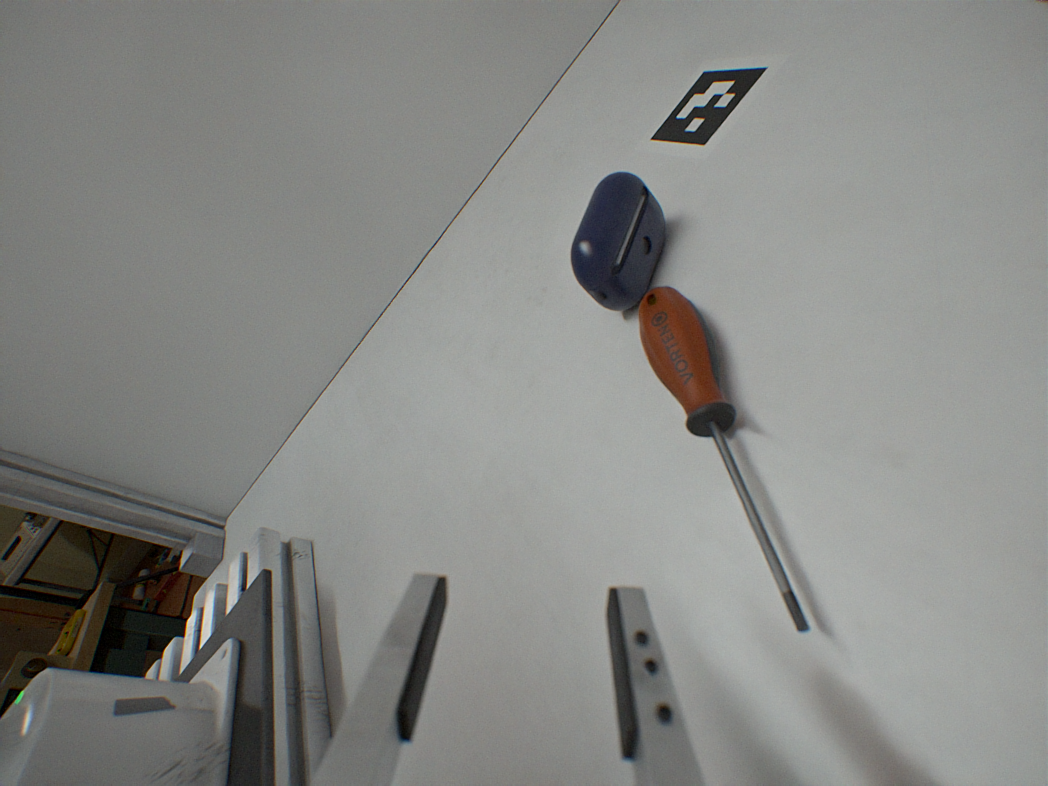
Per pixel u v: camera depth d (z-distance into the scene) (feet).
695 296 0.783
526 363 1.001
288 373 1.638
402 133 1.453
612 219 0.770
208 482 1.698
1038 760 0.363
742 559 0.561
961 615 0.424
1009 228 0.532
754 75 0.929
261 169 1.360
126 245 1.319
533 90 1.540
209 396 1.573
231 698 0.856
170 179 1.293
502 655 0.720
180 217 1.337
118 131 1.213
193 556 1.583
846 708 0.446
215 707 0.846
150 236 1.331
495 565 0.809
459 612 0.816
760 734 0.479
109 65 1.156
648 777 0.247
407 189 1.527
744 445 0.620
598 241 0.759
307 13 1.251
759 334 0.676
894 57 0.734
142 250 1.337
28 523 9.989
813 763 0.444
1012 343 0.485
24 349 1.334
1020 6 0.638
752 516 0.526
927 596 0.443
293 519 1.406
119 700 0.760
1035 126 0.561
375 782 0.247
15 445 1.426
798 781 0.445
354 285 1.594
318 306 1.579
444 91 1.447
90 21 1.113
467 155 1.550
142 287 1.375
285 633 1.020
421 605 0.346
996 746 0.379
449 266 1.475
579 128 1.314
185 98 1.233
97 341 1.391
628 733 0.276
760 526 0.517
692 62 1.093
